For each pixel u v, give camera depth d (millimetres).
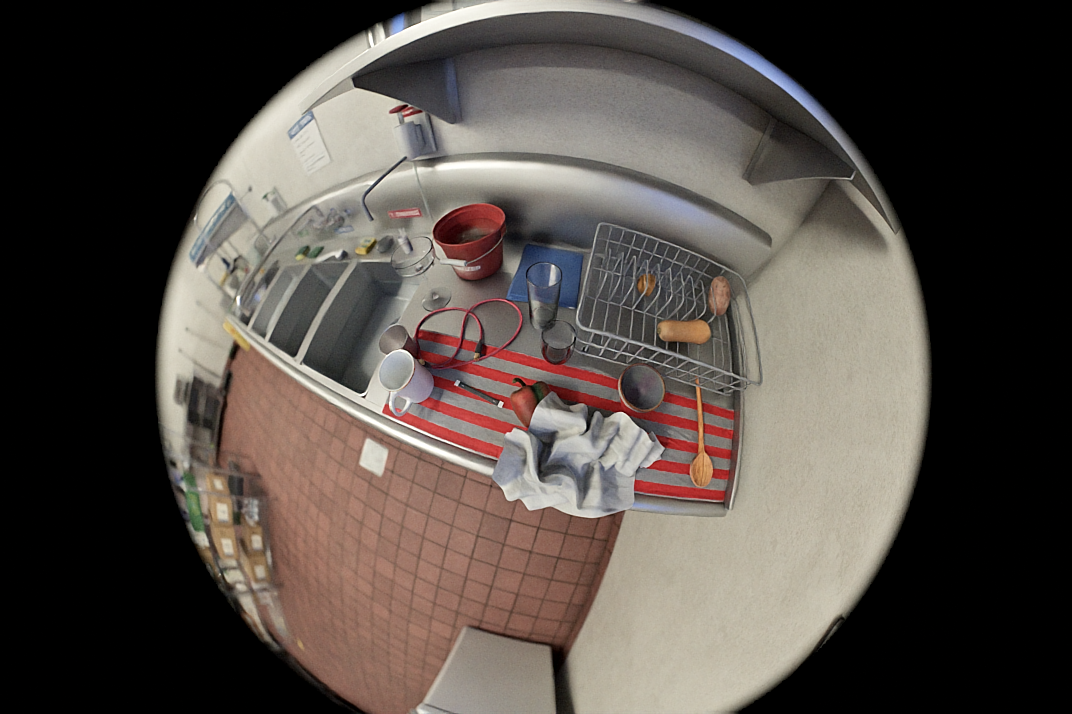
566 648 797
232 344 1455
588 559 1087
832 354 216
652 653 314
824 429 214
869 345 114
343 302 622
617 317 540
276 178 286
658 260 557
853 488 101
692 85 129
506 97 259
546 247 600
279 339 590
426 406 461
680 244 482
